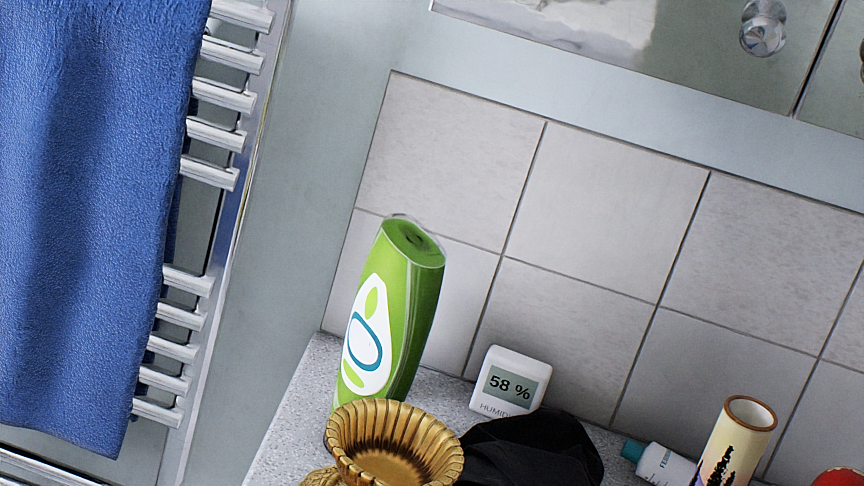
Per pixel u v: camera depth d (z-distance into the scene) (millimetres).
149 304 1686
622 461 1667
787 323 1589
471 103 1594
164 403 1776
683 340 1632
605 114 1563
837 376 1596
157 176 1614
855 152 1502
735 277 1585
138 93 1583
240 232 1652
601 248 1617
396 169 1652
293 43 1636
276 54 1548
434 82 1604
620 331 1650
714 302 1604
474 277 1677
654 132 1555
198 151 1726
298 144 1684
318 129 1669
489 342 1705
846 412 1609
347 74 1632
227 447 1887
